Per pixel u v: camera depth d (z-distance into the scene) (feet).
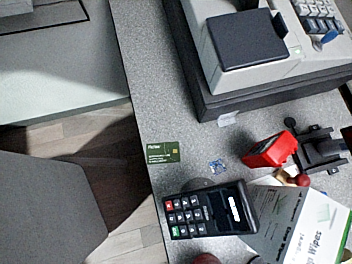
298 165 1.576
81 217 3.323
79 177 3.980
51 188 2.892
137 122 1.613
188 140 1.600
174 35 1.720
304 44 1.221
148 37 1.818
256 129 1.658
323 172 1.600
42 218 2.422
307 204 0.915
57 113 4.373
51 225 2.518
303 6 1.290
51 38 2.478
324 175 1.595
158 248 4.097
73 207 3.228
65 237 2.674
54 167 3.244
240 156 1.593
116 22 1.837
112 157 4.499
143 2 1.911
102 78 3.586
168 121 1.630
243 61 1.038
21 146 4.441
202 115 1.449
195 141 1.601
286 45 1.131
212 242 1.425
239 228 0.929
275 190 1.208
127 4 1.895
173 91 1.699
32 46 2.516
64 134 4.563
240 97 1.341
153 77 1.720
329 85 1.571
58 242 2.495
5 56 2.551
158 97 1.677
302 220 0.896
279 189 1.171
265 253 0.990
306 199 0.919
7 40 2.340
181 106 1.669
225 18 1.100
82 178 4.096
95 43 2.750
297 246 0.868
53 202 2.781
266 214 1.166
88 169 4.403
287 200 1.043
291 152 1.202
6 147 4.416
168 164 1.543
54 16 2.150
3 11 1.484
